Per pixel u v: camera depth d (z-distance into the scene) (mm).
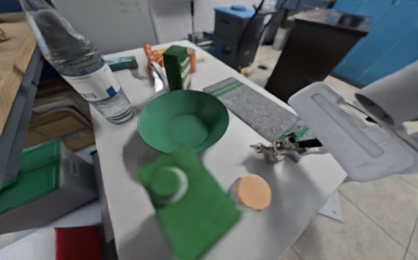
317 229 812
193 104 405
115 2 616
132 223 242
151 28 771
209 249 89
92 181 729
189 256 86
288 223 250
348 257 730
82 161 726
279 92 1421
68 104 786
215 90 508
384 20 1413
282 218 255
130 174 300
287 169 320
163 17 1557
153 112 356
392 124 191
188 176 120
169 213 101
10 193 465
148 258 213
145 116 332
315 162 333
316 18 977
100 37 677
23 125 384
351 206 899
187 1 1570
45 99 753
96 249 575
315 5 1823
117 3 622
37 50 498
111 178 293
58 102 750
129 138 362
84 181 659
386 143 173
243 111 439
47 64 872
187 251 88
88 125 848
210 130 370
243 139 372
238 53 1591
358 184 997
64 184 526
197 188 113
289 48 1112
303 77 1177
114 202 263
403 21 1321
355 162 192
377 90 179
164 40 1749
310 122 248
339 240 778
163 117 379
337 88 1853
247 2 1986
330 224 830
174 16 1611
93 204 721
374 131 184
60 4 534
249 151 349
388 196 945
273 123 409
